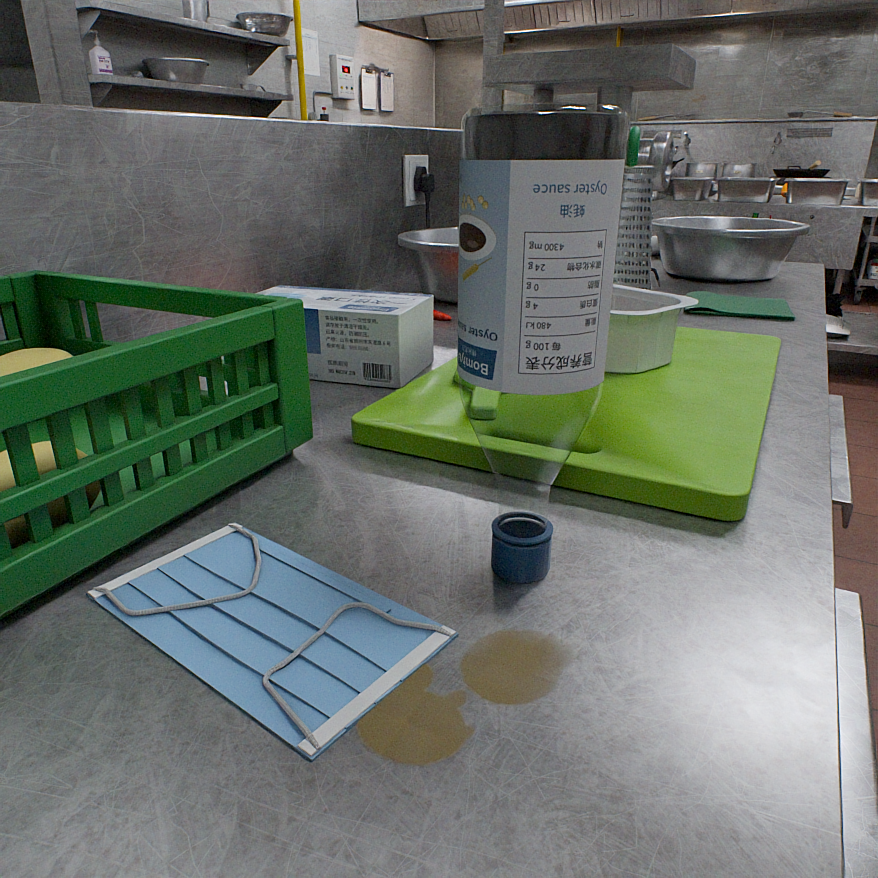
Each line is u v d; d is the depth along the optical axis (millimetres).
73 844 233
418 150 1257
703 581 375
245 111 4653
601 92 1281
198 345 413
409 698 294
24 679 307
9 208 632
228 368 536
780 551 403
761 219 1355
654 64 1136
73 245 694
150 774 260
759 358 709
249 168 891
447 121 6830
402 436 529
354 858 229
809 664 314
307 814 244
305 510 451
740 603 357
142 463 400
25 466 337
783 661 316
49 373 332
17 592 337
